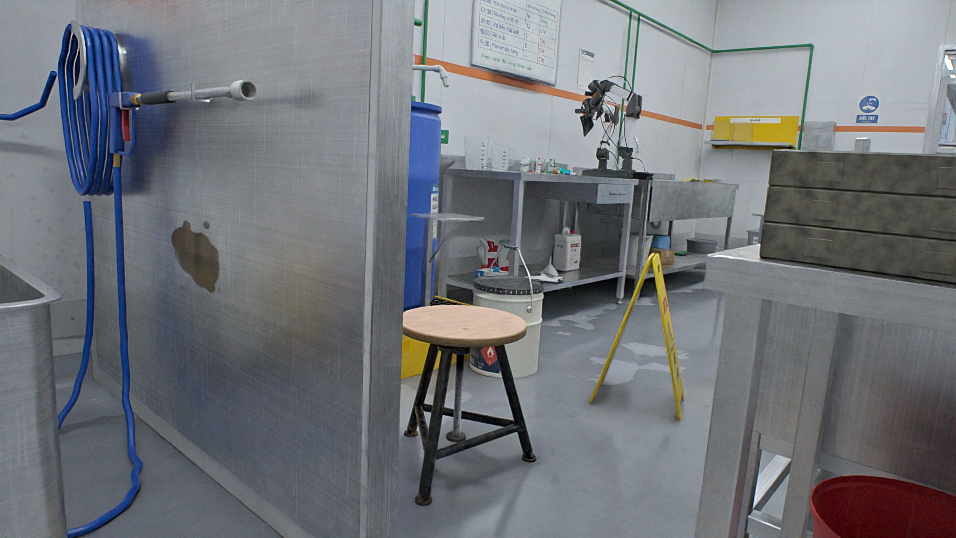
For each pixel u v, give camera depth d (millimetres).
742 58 6271
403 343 2523
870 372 1107
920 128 5319
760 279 635
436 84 3512
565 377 2710
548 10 4182
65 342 2263
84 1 2052
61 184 2177
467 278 3663
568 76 4512
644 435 2149
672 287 5087
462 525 1546
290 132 1266
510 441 2042
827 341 1062
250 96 1240
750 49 6162
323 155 1195
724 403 692
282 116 1281
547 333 3425
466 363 2824
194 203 1601
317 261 1241
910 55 5317
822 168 616
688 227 6715
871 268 596
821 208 620
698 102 6413
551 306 4112
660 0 5432
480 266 4057
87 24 2049
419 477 1772
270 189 1339
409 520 1554
